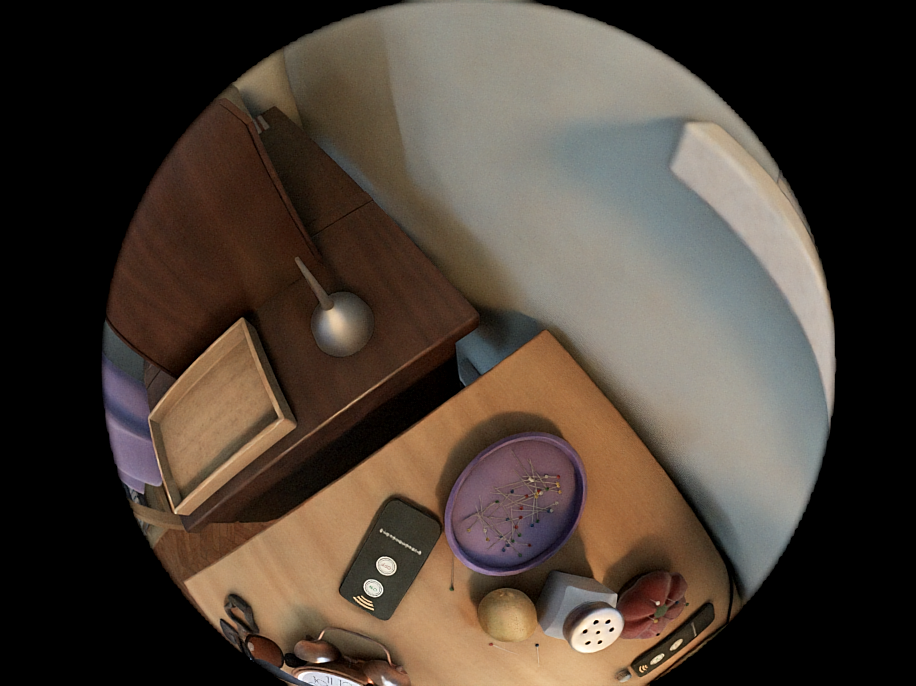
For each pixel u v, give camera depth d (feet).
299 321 1.034
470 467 0.850
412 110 0.901
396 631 0.746
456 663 0.702
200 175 0.515
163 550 2.541
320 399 0.940
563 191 0.669
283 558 0.819
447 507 0.818
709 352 0.568
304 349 0.998
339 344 0.929
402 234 1.151
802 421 0.361
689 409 0.718
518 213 0.871
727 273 0.429
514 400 1.000
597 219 0.641
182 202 0.526
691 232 0.453
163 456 0.807
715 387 0.597
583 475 0.834
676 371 0.697
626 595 0.696
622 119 0.407
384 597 0.768
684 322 0.594
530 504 0.849
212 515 0.817
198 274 0.750
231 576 0.767
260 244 0.864
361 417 1.140
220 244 0.745
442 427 0.975
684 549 0.803
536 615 0.685
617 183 0.528
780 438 0.443
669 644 0.627
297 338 1.012
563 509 0.841
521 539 0.815
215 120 0.400
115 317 0.489
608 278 0.734
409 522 0.852
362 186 2.013
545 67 0.428
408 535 0.839
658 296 0.623
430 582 0.812
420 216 1.505
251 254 0.865
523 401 0.998
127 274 0.469
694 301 0.539
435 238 1.528
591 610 0.521
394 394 1.174
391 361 0.978
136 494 1.995
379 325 1.021
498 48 0.455
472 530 0.827
